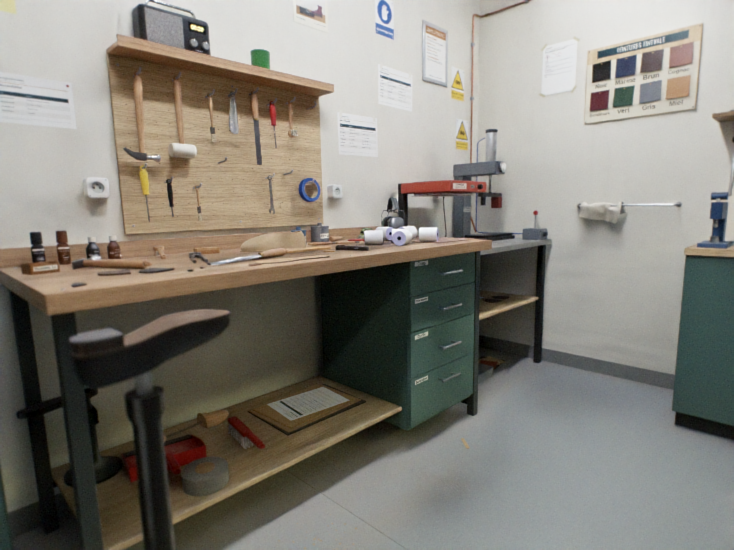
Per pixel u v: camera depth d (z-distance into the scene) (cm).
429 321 198.7
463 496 169.2
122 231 167.5
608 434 212.5
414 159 281.4
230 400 206.1
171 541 92.5
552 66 286.4
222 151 190.2
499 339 335.9
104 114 159.8
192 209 183.5
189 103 178.7
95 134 158.5
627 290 272.2
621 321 276.6
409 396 195.1
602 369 287.2
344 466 190.3
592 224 281.4
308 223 225.7
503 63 308.6
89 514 108.4
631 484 174.4
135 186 167.6
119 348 80.9
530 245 276.4
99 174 160.5
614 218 264.9
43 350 153.7
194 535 151.5
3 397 147.1
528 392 261.8
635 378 274.4
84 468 106.7
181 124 172.6
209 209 188.6
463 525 153.8
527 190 307.7
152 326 89.6
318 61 222.9
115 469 151.6
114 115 160.5
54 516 154.3
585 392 260.2
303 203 222.4
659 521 153.9
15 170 143.8
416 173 284.0
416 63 274.2
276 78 192.4
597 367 289.2
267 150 205.4
